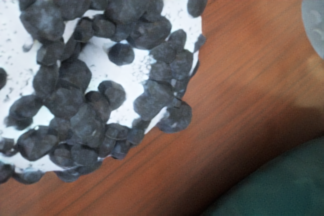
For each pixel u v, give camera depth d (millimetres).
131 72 120
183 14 118
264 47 199
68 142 113
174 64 121
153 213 196
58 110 106
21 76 96
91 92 115
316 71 236
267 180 191
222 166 215
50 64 99
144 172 181
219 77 187
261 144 230
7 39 90
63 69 108
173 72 123
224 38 180
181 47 121
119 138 120
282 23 200
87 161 115
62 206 161
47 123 106
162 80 123
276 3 192
